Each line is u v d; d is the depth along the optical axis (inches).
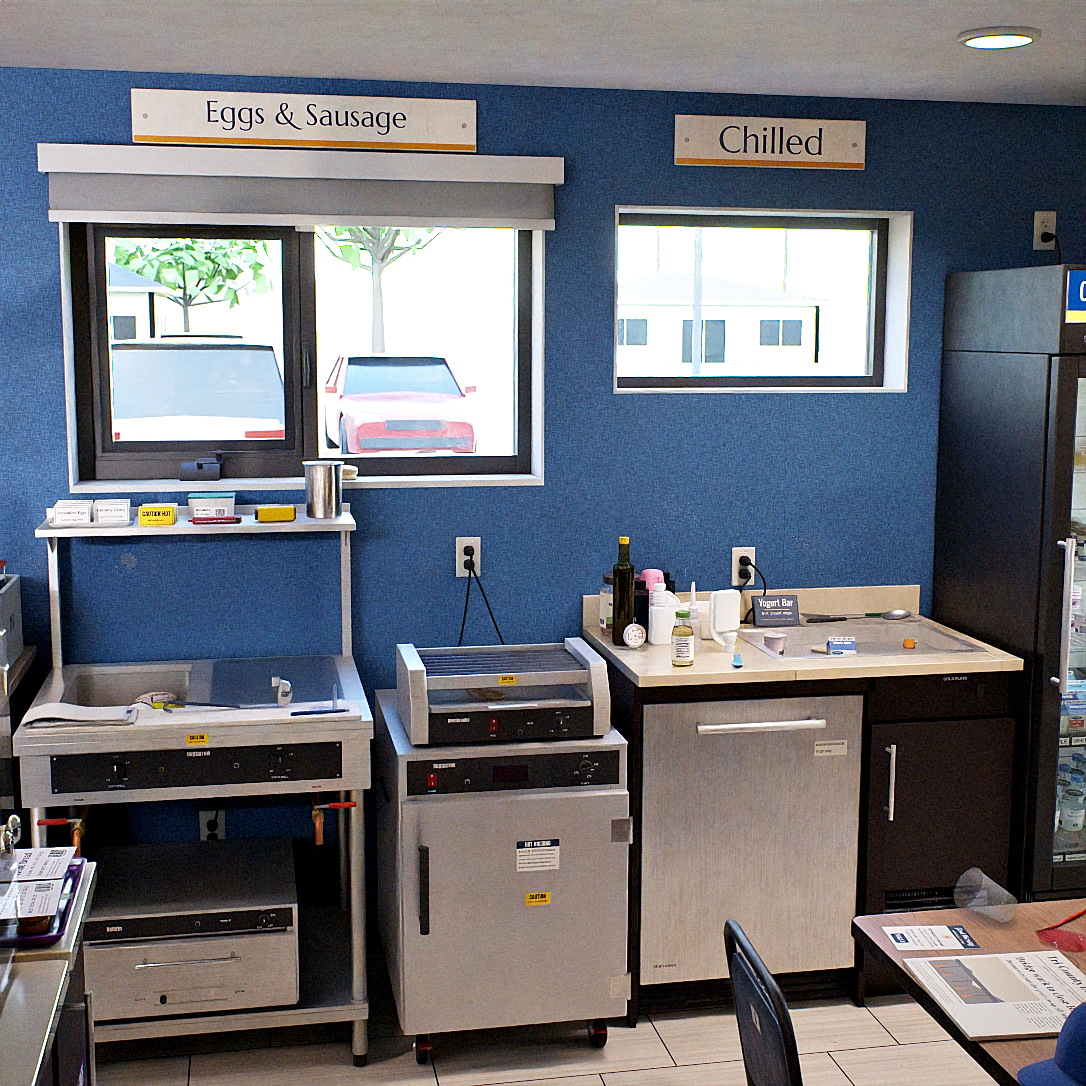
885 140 170.23
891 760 152.15
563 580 169.77
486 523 167.11
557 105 162.37
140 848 156.09
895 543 177.22
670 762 150.19
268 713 137.15
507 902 141.48
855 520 175.81
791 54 142.42
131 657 161.38
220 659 161.48
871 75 153.99
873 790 153.98
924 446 176.27
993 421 162.04
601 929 143.75
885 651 165.98
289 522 153.49
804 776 153.31
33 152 152.54
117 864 151.42
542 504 168.08
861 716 153.66
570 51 141.35
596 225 165.00
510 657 150.91
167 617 161.56
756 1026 90.13
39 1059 69.20
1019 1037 88.30
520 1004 143.15
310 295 165.69
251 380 165.91
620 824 142.46
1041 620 153.29
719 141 165.63
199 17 126.54
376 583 165.57
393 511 164.86
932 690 154.59
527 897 141.79
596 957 144.04
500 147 161.77
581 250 165.05
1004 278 158.98
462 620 168.08
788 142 167.20
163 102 153.60
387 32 132.63
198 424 165.53
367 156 155.54
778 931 155.11
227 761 137.17
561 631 170.54
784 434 172.62
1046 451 152.08
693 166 166.25
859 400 173.88
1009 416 158.61
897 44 137.20
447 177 157.45
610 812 142.30
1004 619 160.68
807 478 173.92
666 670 148.49
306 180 156.75
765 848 153.54
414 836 138.79
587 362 166.89
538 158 159.07
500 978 142.38
